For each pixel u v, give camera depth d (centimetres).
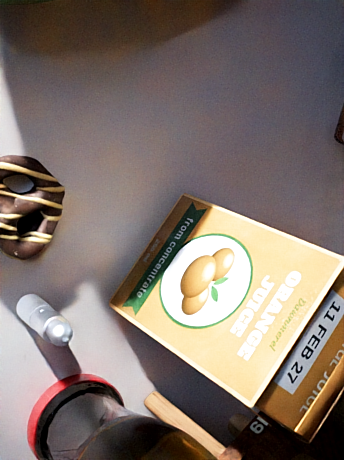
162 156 34.8
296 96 38.1
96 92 32.3
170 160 35.1
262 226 31.1
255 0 35.4
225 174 37.0
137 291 34.1
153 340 37.3
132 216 34.8
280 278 28.9
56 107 31.5
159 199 35.4
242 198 38.0
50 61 30.9
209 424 40.7
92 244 34.1
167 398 38.7
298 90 38.1
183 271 32.7
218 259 31.7
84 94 32.0
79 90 31.9
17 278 32.5
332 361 28.4
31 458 35.2
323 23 37.9
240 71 35.9
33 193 31.2
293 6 36.6
